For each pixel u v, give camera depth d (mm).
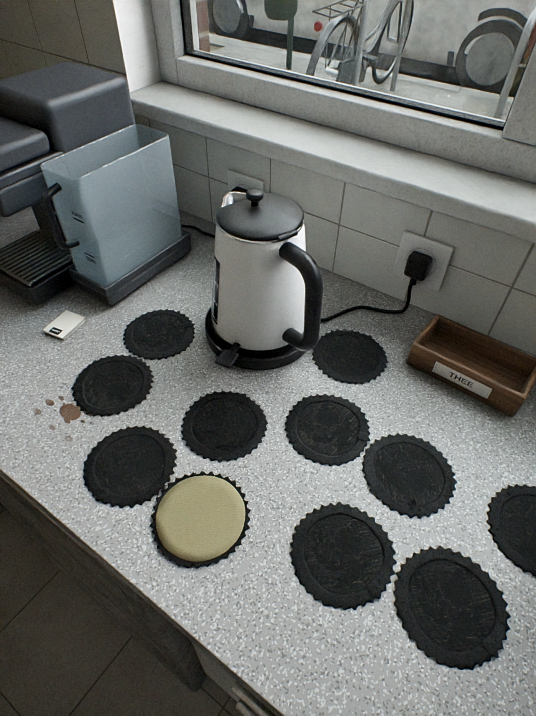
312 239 884
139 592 519
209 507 568
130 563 525
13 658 1235
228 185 911
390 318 811
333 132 808
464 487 595
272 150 786
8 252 849
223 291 666
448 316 810
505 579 519
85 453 621
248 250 602
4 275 805
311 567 524
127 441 633
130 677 1210
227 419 660
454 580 517
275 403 682
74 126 714
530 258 671
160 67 956
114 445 628
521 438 646
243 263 616
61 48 969
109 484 589
